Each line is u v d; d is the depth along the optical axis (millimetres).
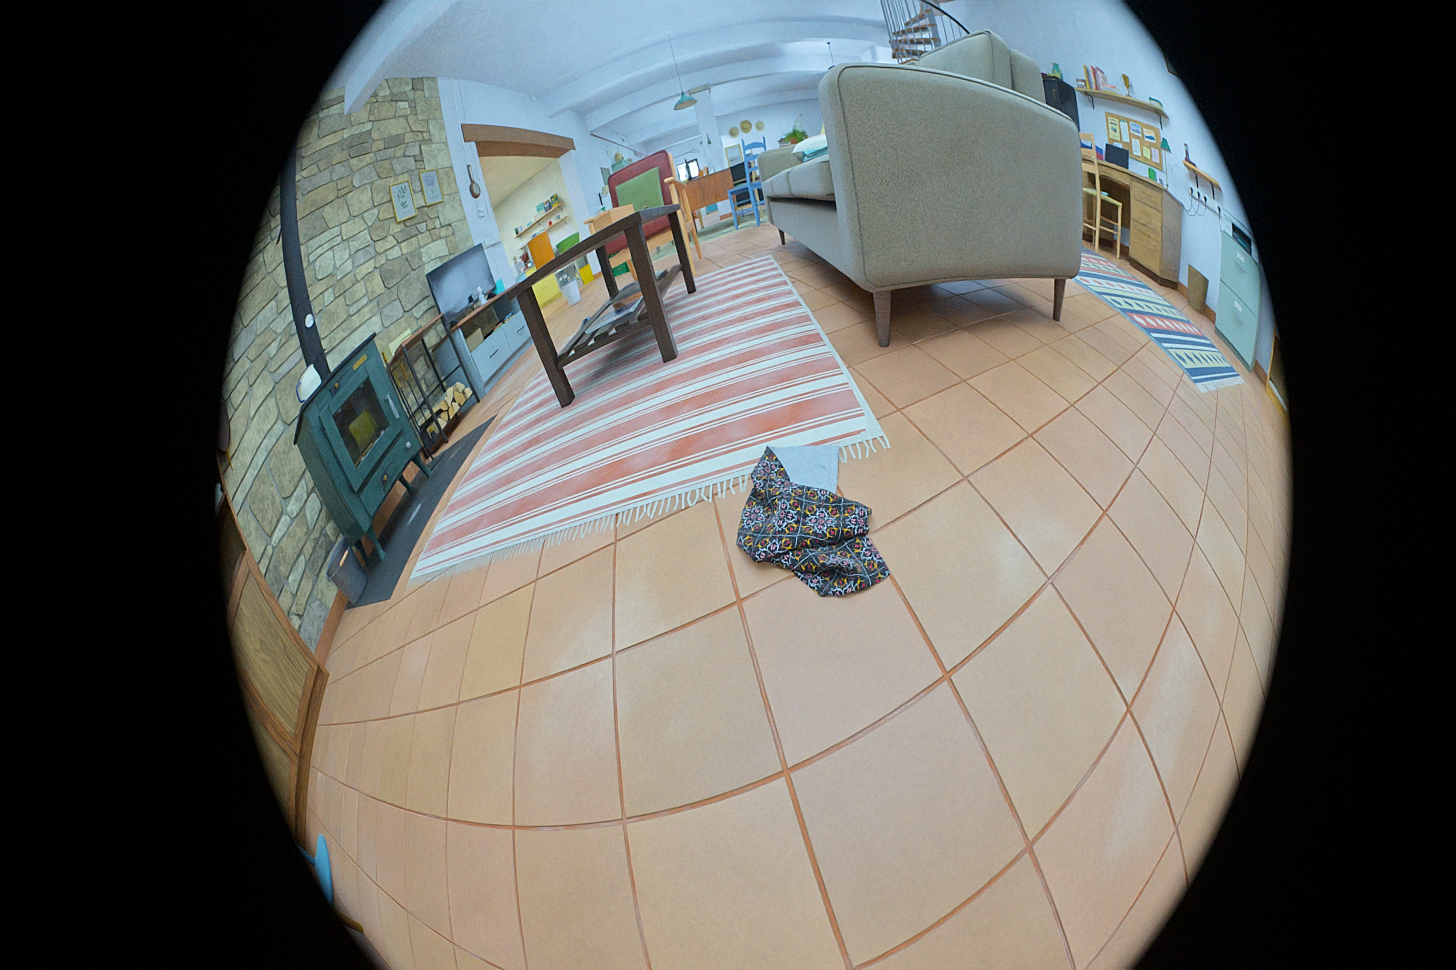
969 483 476
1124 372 520
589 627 479
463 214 1979
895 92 434
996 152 474
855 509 481
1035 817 177
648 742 349
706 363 1000
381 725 366
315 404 498
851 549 460
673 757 332
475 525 793
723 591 470
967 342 755
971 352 719
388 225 1072
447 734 367
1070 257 583
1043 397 549
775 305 1220
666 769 324
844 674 354
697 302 1563
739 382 859
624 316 1104
